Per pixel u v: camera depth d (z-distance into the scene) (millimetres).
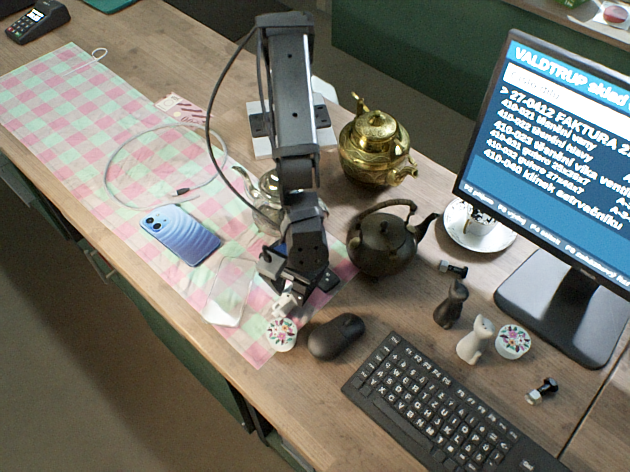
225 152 1158
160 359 1846
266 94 1290
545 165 772
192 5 3234
